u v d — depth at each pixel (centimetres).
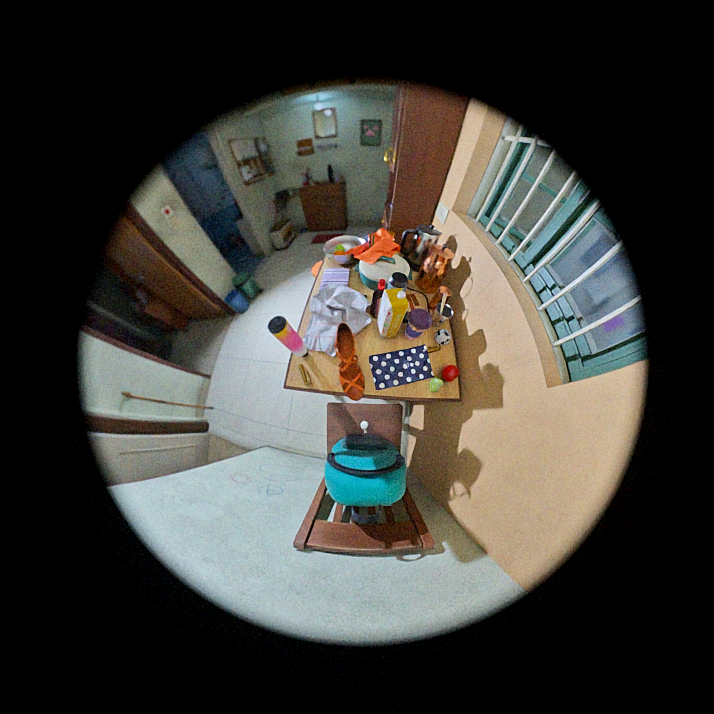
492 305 33.6
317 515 33.2
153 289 69.6
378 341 52.7
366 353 51.1
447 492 40.8
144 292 69.5
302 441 105.5
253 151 56.1
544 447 14.6
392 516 33.5
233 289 136.6
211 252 90.4
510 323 27.4
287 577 10.8
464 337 48.7
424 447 70.9
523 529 10.1
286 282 164.5
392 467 34.4
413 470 78.0
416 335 48.3
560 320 19.9
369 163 114.2
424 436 73.7
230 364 126.3
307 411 113.9
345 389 43.9
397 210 65.0
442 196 49.5
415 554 19.9
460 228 42.7
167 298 90.1
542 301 24.9
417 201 57.3
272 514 30.1
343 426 70.9
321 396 118.4
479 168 22.9
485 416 34.0
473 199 36.7
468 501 29.3
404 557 19.3
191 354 129.7
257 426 107.4
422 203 57.8
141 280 51.5
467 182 30.7
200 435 88.3
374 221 212.3
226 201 131.9
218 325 143.9
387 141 80.1
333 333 51.6
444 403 59.3
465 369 47.1
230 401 113.3
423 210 61.9
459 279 50.0
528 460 17.1
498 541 13.3
